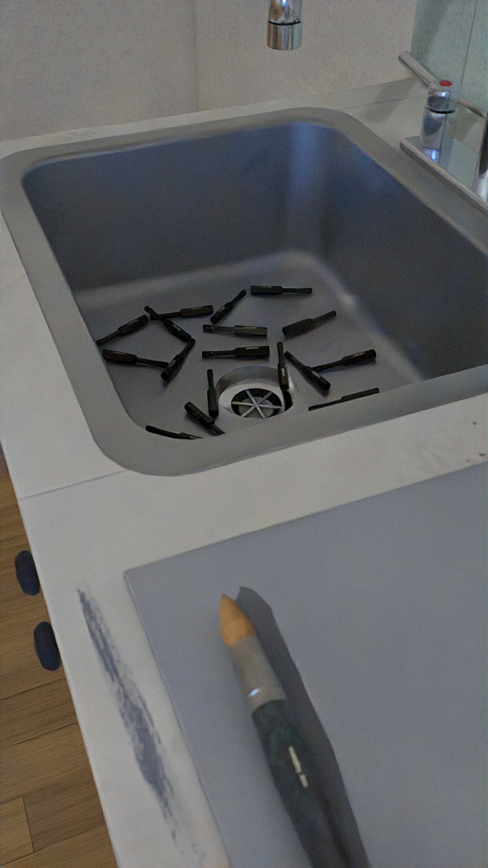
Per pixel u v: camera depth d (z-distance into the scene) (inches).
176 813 13.85
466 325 28.78
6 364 22.64
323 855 12.67
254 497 19.05
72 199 33.11
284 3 22.70
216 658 15.74
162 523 18.47
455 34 35.70
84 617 16.65
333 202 35.78
